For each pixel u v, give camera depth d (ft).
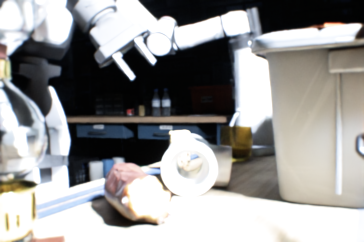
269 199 1.702
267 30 19.728
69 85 26.279
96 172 10.018
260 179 2.160
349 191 1.476
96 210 1.588
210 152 1.775
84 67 26.895
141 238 1.238
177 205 1.644
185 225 1.365
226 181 1.908
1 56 0.955
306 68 1.488
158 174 2.373
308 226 1.308
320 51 1.453
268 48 1.503
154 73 33.291
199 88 9.353
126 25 2.355
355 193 1.466
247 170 2.465
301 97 1.515
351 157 1.455
